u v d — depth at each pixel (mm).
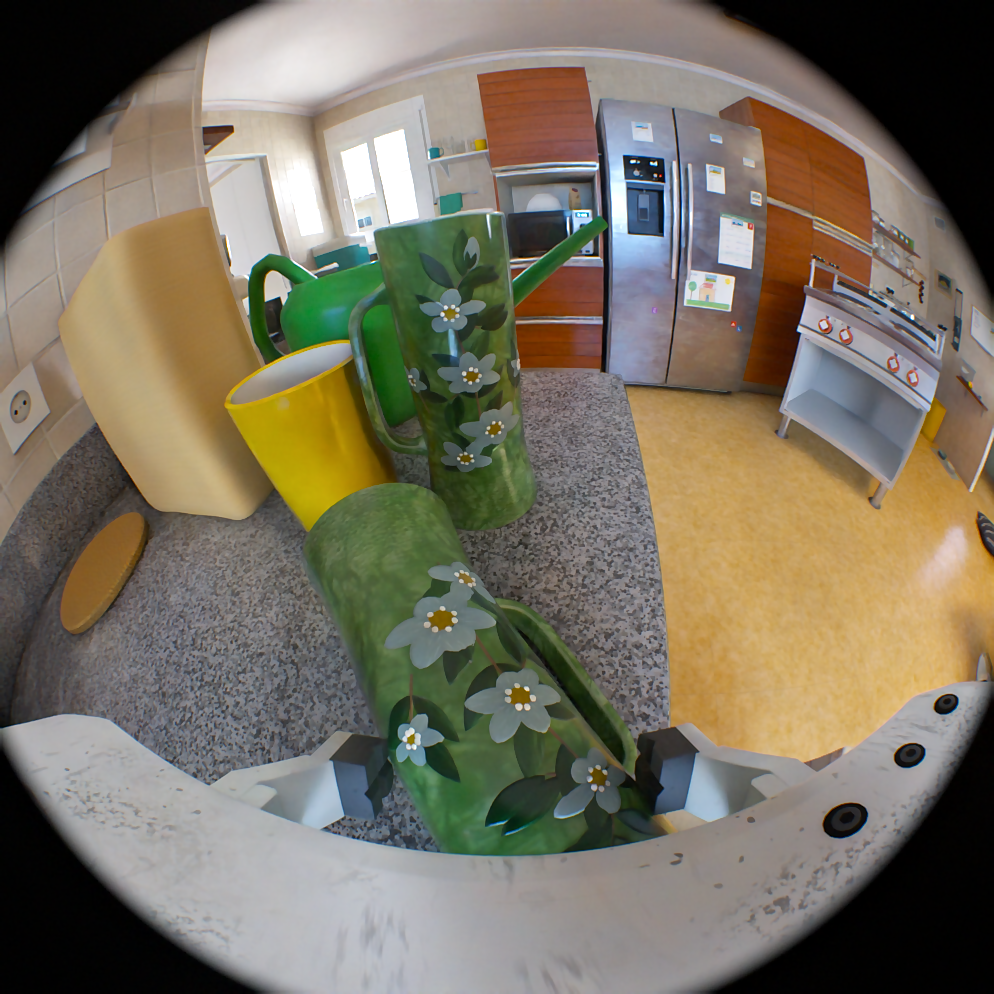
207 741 106
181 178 252
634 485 201
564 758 63
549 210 1624
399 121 1542
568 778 59
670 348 1803
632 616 140
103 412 167
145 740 98
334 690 129
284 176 1542
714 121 778
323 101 1312
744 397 1916
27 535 152
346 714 121
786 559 1018
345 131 1595
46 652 120
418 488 132
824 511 1133
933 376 513
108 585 171
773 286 1408
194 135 212
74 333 115
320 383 141
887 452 1076
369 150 1737
